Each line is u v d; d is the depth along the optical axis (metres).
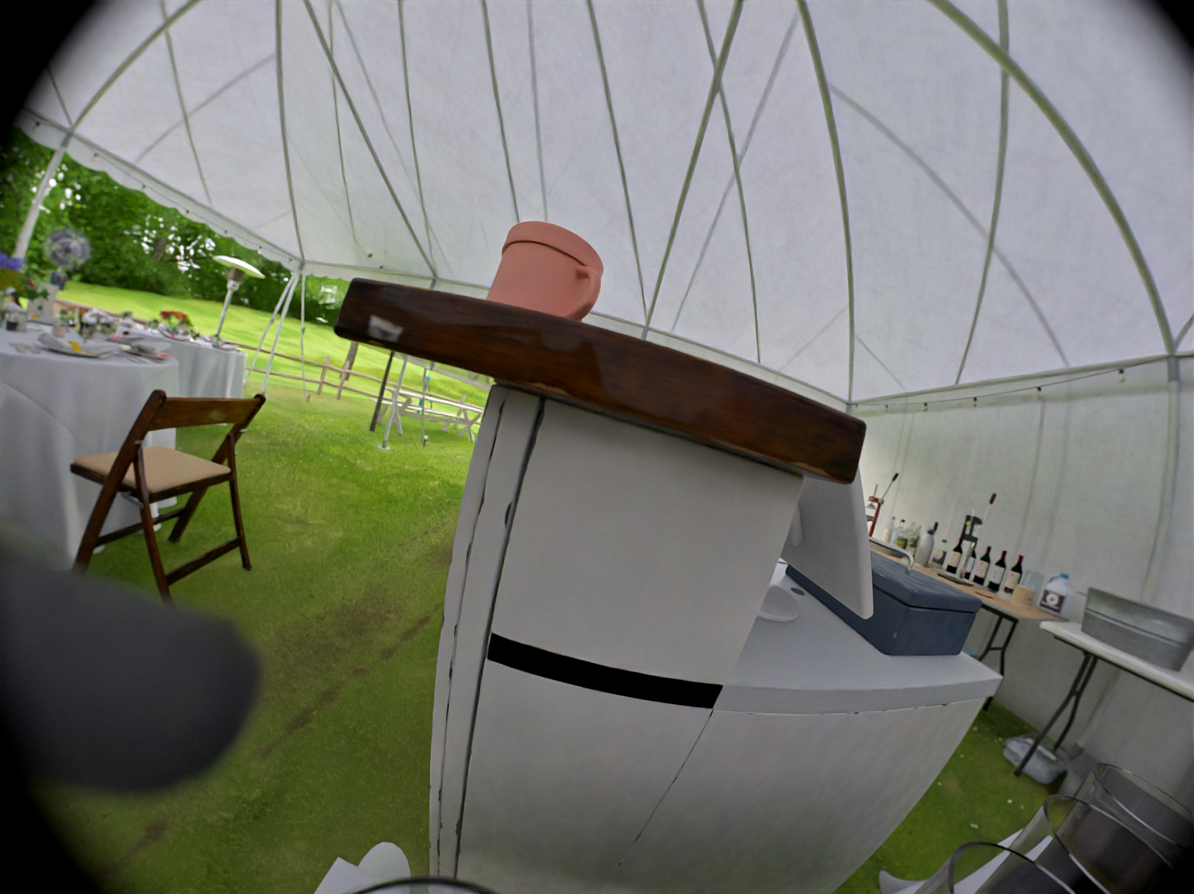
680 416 0.136
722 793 0.188
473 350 0.132
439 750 0.177
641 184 1.873
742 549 0.182
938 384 2.160
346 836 0.281
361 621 0.873
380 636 0.854
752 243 2.072
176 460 0.549
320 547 1.138
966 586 1.172
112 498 0.315
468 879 0.184
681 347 3.449
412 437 4.522
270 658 0.542
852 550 0.249
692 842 0.189
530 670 0.179
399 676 0.723
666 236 2.253
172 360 0.720
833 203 1.567
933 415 2.218
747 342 3.186
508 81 1.261
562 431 0.176
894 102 0.827
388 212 2.371
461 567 0.174
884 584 0.285
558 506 0.177
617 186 1.929
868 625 0.285
